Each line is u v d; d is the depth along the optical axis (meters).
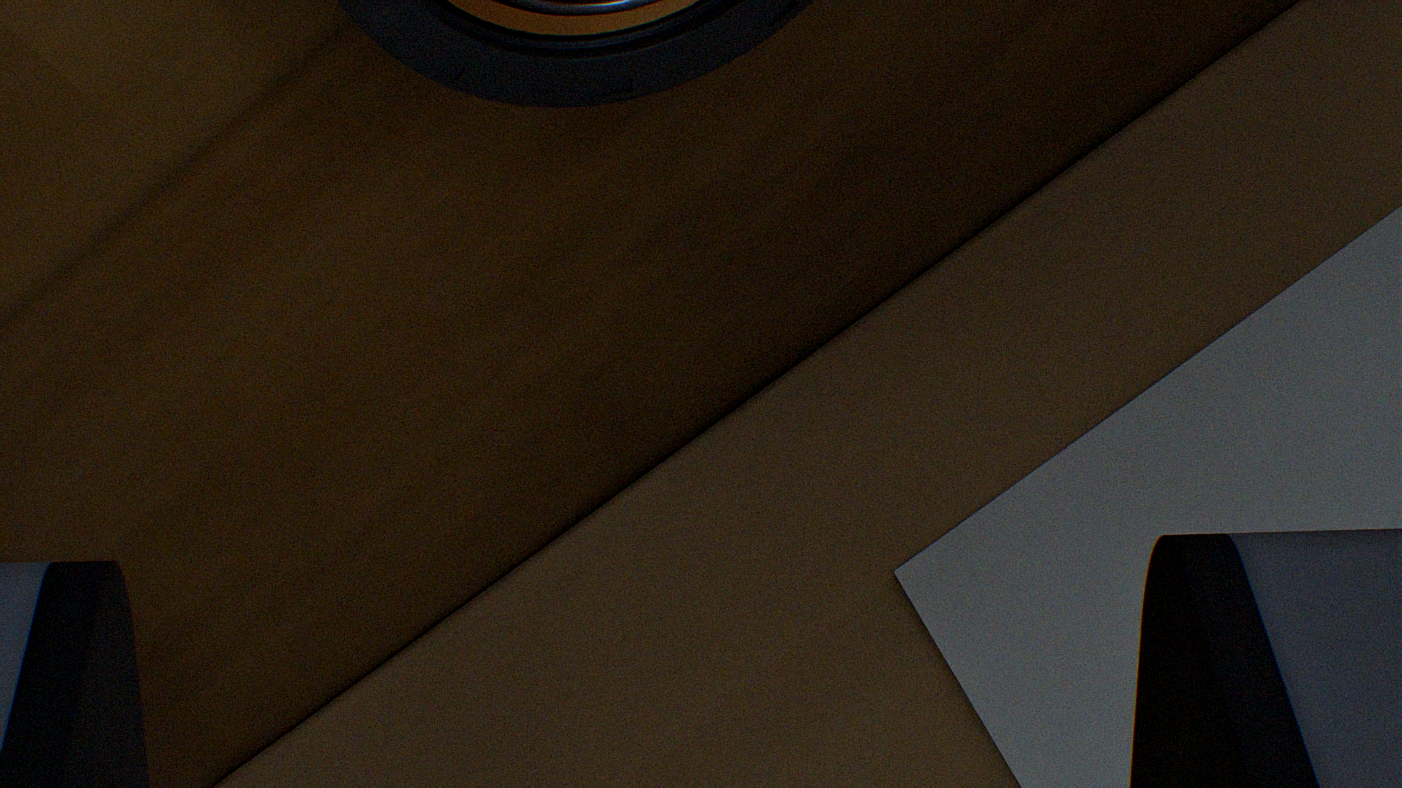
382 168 0.195
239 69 0.188
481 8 0.183
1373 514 0.182
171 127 0.188
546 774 0.202
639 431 0.213
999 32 0.204
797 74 0.201
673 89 0.198
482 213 0.199
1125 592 0.188
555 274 0.203
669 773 0.198
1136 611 0.187
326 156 0.193
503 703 0.208
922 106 0.205
